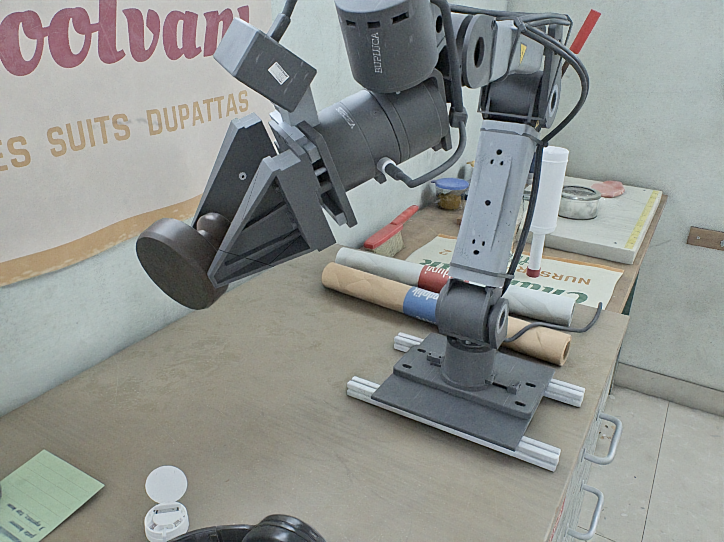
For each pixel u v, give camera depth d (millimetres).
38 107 718
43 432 731
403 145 433
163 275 442
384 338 951
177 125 904
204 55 926
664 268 2105
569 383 850
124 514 618
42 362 815
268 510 628
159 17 837
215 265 405
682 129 1930
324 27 1193
